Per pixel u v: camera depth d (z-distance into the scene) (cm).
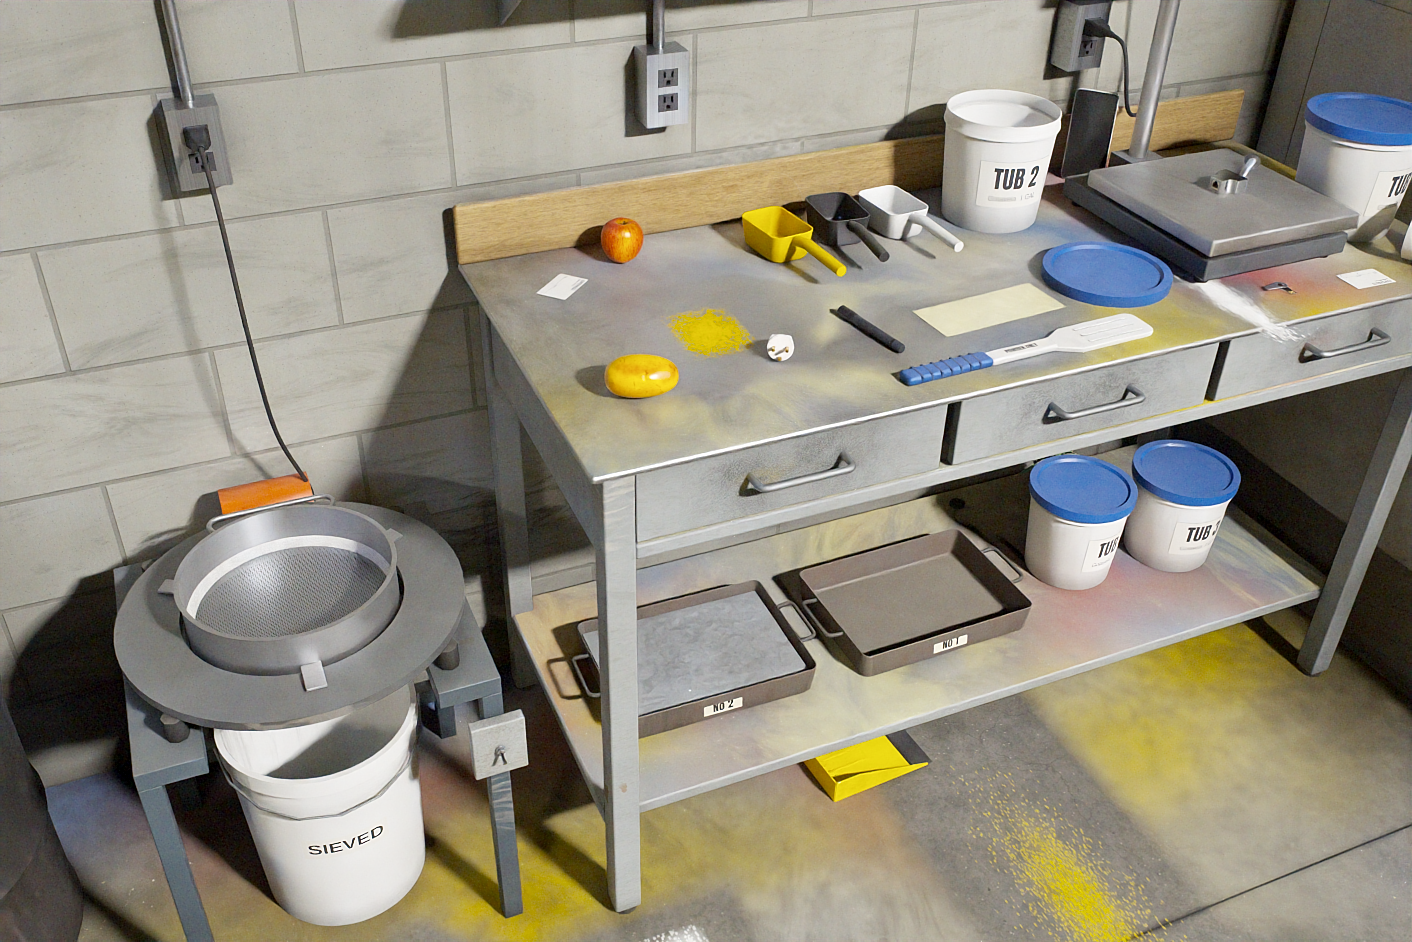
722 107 216.3
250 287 201.0
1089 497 246.7
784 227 217.8
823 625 243.6
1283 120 258.1
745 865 223.9
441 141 200.6
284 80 186.7
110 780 237.5
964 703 229.2
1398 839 230.4
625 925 213.7
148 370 201.7
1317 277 210.0
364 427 221.9
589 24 199.9
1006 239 220.3
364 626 182.2
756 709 226.6
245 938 210.7
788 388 179.5
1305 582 257.2
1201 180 220.8
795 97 220.6
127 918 213.5
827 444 177.5
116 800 233.7
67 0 170.8
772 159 221.7
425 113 197.3
